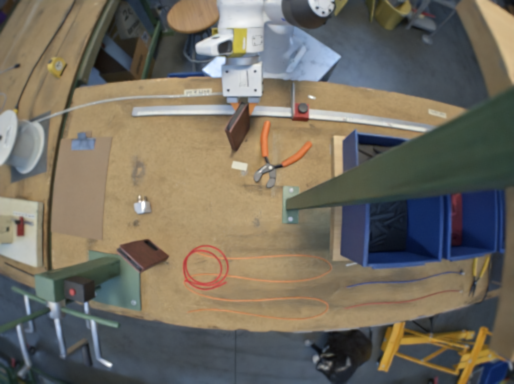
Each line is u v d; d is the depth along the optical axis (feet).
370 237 0.926
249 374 4.345
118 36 4.264
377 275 1.931
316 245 1.957
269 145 2.054
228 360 4.383
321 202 0.864
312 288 1.909
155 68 5.184
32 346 4.020
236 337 4.463
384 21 5.311
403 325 4.140
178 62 5.211
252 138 2.059
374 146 0.979
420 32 5.594
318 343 4.474
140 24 4.597
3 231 1.614
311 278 1.912
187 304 1.866
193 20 3.499
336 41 5.392
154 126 2.056
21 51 2.191
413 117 2.133
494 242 0.734
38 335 4.188
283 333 4.496
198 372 4.317
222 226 1.960
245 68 1.363
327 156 2.054
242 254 1.935
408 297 1.906
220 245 1.940
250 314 1.860
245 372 4.350
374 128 2.102
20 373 0.614
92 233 1.907
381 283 1.922
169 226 1.948
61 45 2.180
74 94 2.092
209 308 1.868
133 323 4.423
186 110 2.039
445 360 4.376
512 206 0.201
